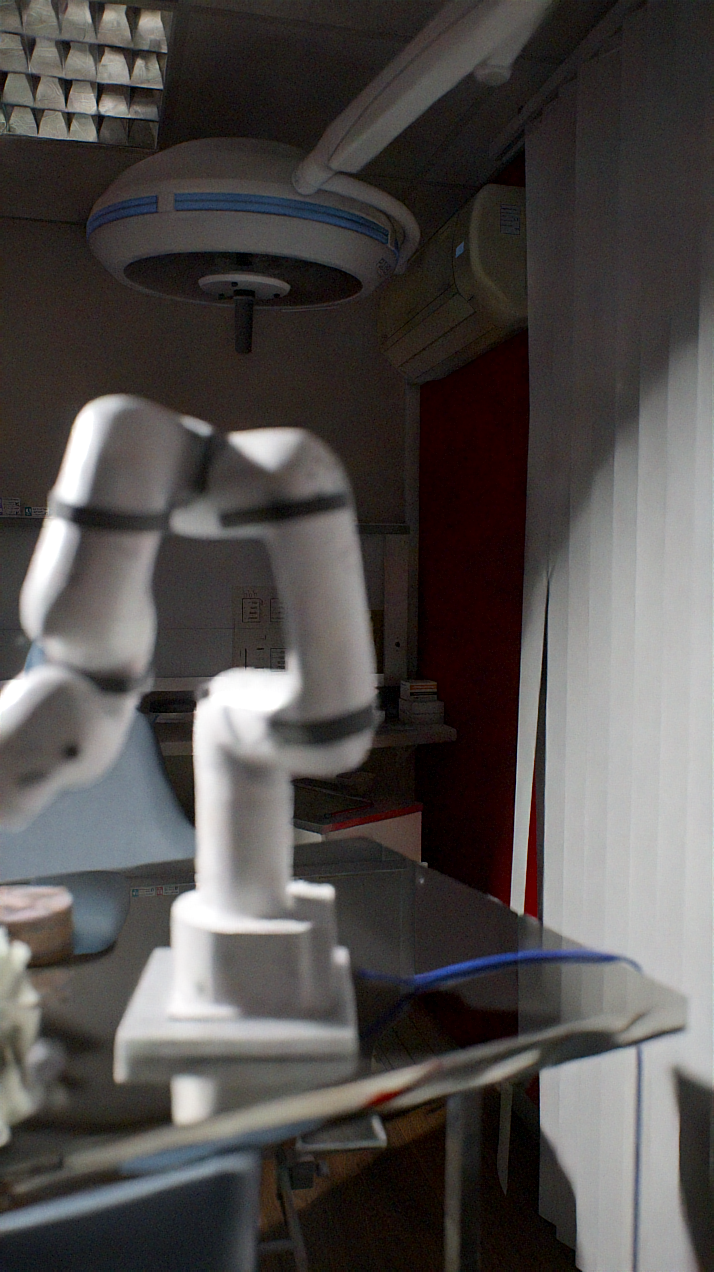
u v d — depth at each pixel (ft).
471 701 9.410
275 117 7.640
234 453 2.507
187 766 10.527
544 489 6.797
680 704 5.278
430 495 10.541
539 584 6.840
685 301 5.183
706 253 4.962
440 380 10.202
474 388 9.273
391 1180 7.474
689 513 5.202
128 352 10.150
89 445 2.409
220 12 6.208
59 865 5.475
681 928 5.312
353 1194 7.300
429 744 10.634
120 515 2.362
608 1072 6.005
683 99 5.162
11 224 9.812
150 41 6.645
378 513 10.885
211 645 10.146
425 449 10.692
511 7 3.912
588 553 6.293
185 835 5.650
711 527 4.978
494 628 8.844
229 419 10.436
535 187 7.002
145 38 6.630
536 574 6.871
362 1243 6.759
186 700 10.240
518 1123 8.273
